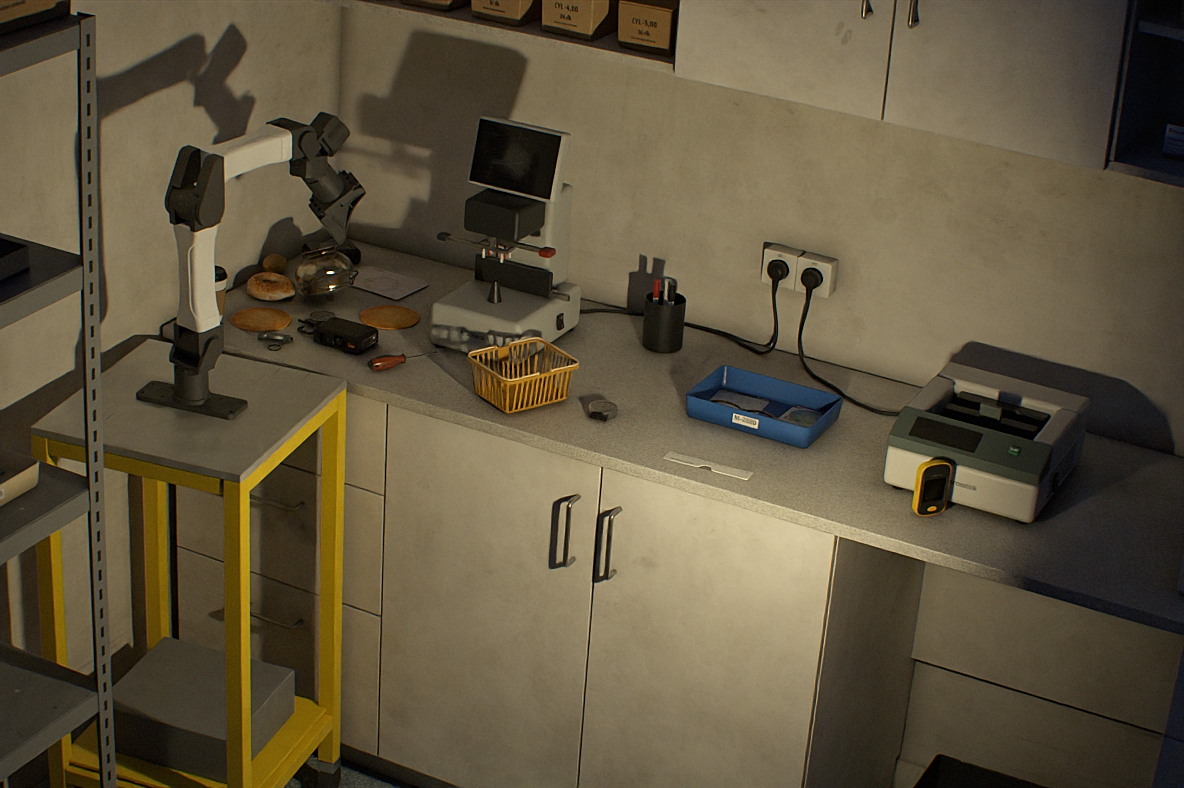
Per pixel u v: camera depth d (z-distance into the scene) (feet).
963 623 14.591
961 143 13.592
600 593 13.517
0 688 12.814
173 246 14.327
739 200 14.455
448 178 15.459
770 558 12.858
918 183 13.821
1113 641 14.110
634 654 13.555
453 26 13.811
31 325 13.205
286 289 14.862
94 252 11.816
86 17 11.309
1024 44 12.057
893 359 14.323
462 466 13.680
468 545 13.870
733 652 13.206
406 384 13.814
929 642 14.763
